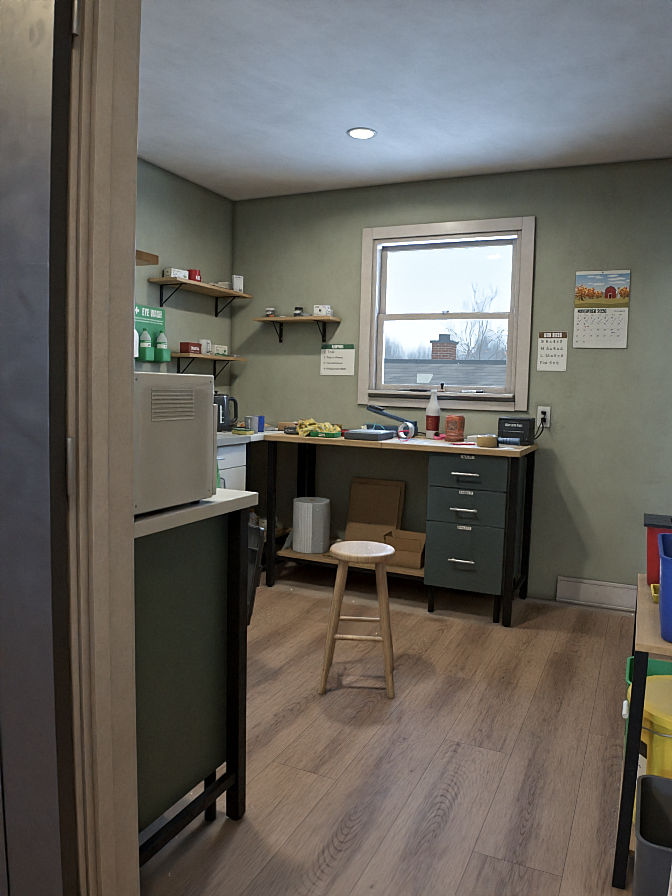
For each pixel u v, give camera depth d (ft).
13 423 3.367
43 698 3.424
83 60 3.315
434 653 9.784
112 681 3.797
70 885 3.542
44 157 3.183
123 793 3.922
